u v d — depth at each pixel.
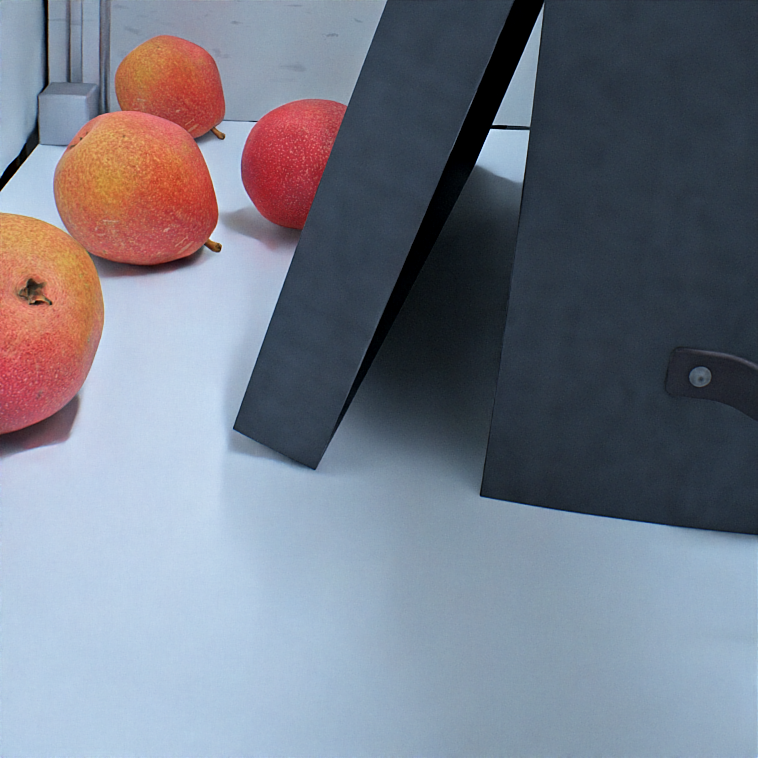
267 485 0.239
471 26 0.206
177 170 0.355
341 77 0.651
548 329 0.225
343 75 0.651
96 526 0.209
